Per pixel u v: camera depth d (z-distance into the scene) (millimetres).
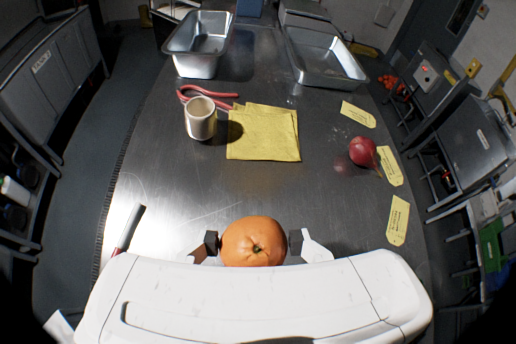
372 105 598
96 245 842
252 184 379
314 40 767
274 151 425
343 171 426
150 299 71
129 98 1613
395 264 88
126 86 1701
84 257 762
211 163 394
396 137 1814
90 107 1474
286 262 293
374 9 2413
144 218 300
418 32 2179
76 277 656
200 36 701
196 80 541
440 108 1217
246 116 478
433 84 1332
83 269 711
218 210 337
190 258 115
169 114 454
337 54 750
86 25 1156
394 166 453
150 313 64
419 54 1496
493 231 543
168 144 404
